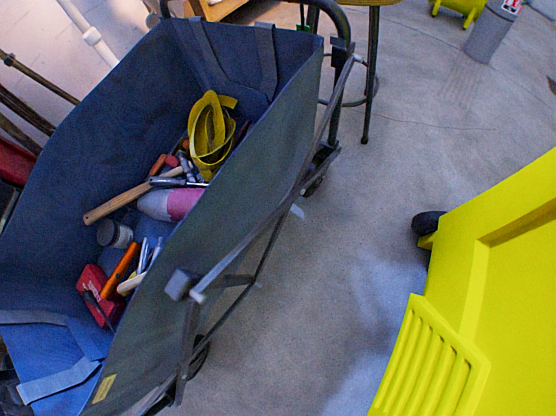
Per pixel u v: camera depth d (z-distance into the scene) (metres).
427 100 0.863
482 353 0.214
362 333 0.602
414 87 0.895
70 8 0.324
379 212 0.724
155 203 0.464
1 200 0.455
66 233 0.409
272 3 1.324
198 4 0.771
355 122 0.856
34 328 0.258
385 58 0.981
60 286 0.416
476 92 0.858
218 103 0.525
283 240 0.731
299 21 1.178
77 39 0.717
